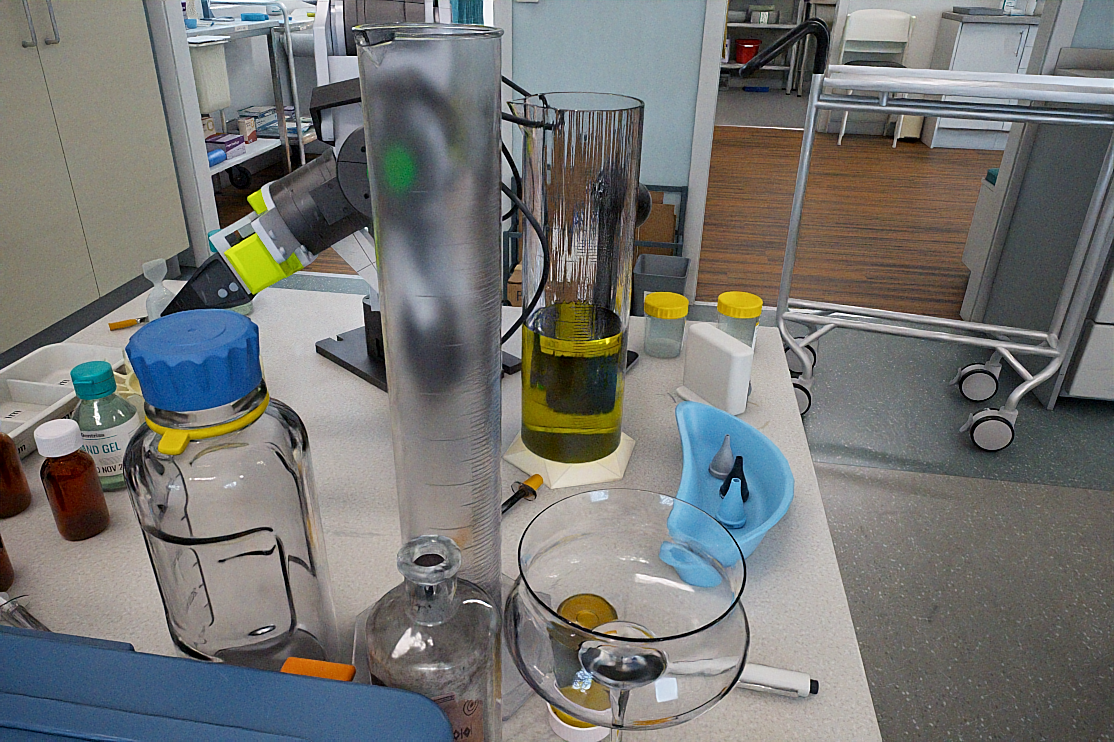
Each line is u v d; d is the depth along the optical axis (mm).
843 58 6137
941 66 5818
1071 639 1571
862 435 2242
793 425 713
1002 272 2790
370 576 527
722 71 8542
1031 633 1583
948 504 1960
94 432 577
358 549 551
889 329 2231
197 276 488
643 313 2658
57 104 2436
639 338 871
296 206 514
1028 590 1693
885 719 1394
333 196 505
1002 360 2696
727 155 5523
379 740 274
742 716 435
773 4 8262
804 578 534
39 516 575
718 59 2669
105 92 2636
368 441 674
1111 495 2009
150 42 2940
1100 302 2232
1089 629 1596
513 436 686
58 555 538
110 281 2739
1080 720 1401
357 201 454
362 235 543
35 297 2416
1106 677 1488
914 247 3777
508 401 740
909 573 1733
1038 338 2219
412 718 283
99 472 592
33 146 2358
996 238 2793
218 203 4182
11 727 275
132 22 2736
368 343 791
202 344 342
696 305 3072
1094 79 2027
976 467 2110
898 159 5529
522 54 2766
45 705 281
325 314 911
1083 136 2321
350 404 729
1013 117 1918
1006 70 5603
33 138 2356
